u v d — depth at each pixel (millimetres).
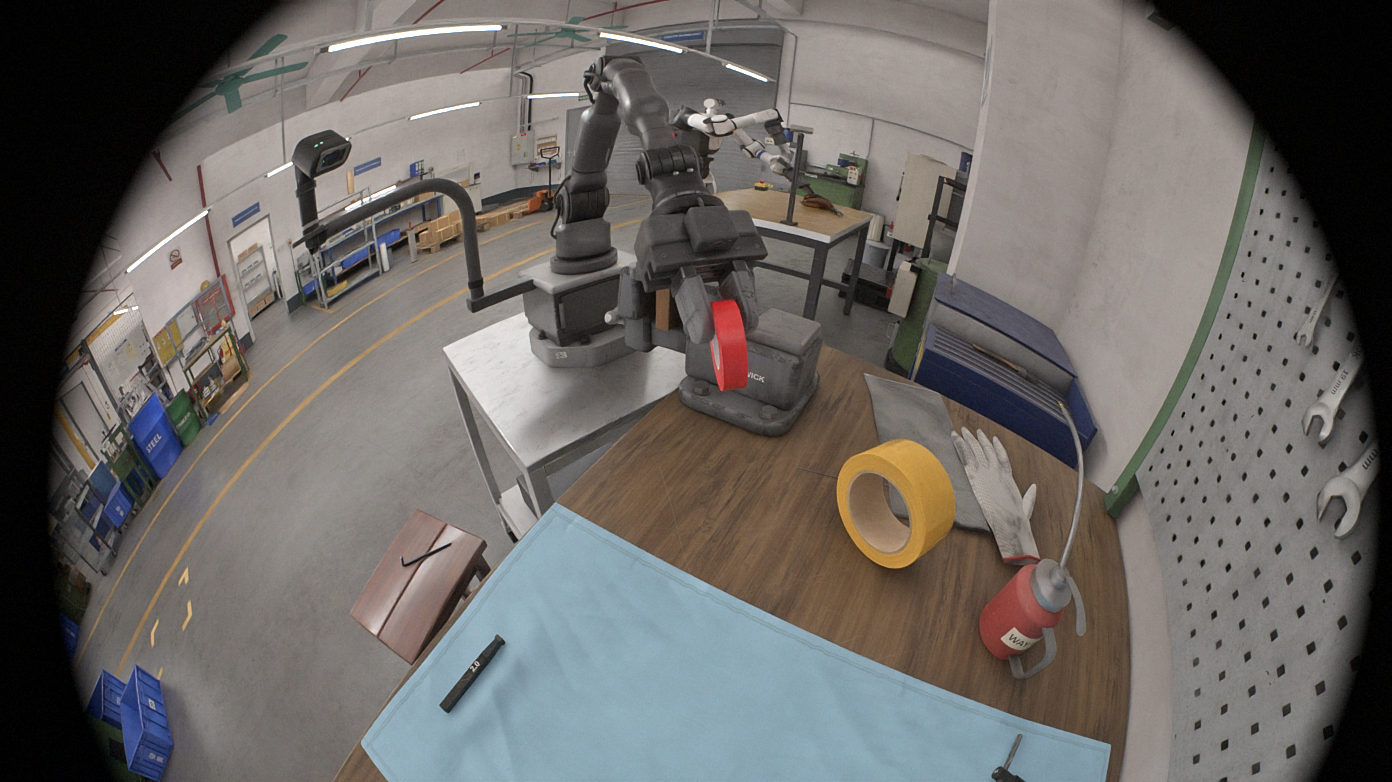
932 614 377
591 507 435
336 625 1045
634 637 348
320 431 1716
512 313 2561
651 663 334
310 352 2459
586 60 4043
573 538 408
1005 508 454
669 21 3065
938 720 304
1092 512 495
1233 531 157
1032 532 456
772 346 486
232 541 1105
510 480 1574
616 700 310
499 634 333
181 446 1477
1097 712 280
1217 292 158
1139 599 361
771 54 3301
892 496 472
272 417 1814
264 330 3418
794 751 290
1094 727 268
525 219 4964
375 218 4135
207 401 1743
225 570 984
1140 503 429
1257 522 115
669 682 325
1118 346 567
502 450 1679
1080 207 640
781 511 450
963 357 772
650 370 778
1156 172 227
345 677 931
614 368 778
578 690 311
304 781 594
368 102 2260
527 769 259
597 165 512
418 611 725
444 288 3049
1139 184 316
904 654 349
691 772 276
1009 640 320
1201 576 204
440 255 3987
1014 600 313
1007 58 381
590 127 421
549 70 4306
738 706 315
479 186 5505
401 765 229
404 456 1621
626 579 384
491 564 1325
